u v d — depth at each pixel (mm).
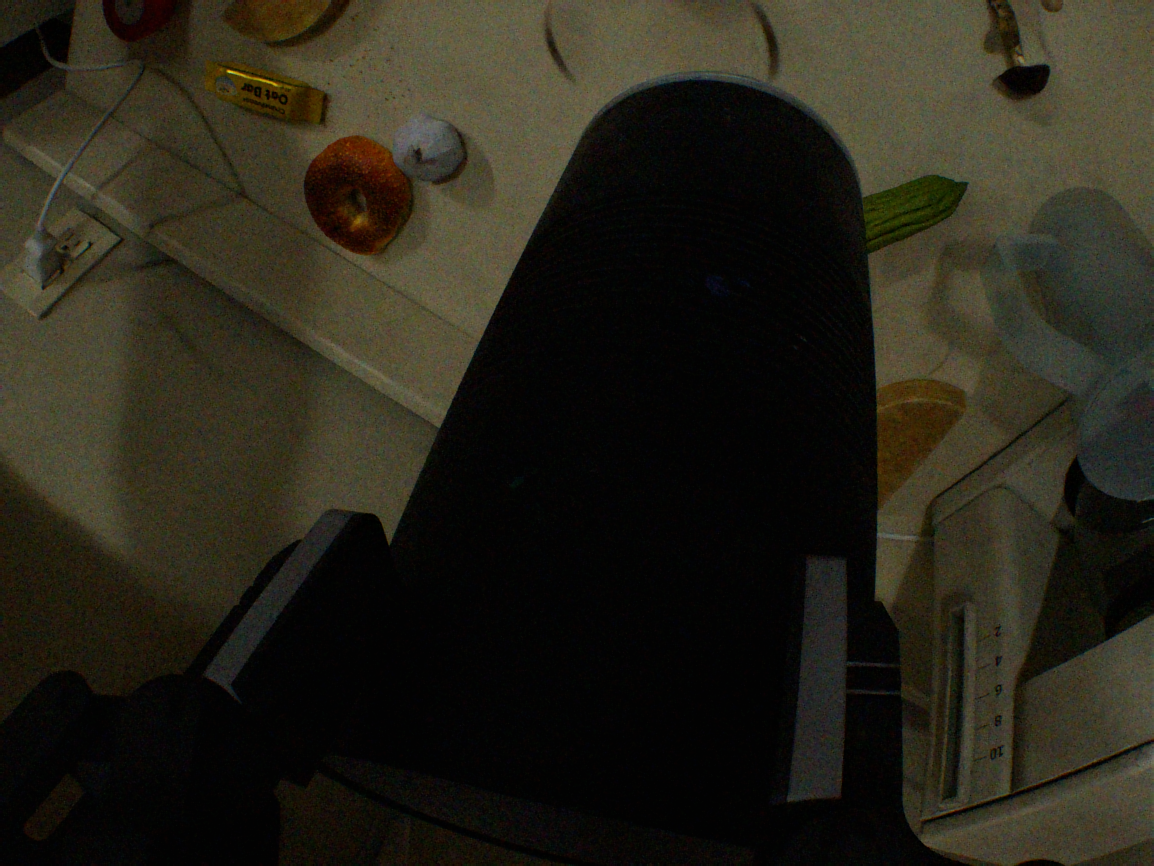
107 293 503
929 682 704
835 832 55
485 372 143
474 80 459
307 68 477
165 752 65
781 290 142
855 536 124
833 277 157
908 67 370
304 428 546
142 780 61
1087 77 324
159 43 477
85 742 69
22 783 58
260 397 539
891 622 81
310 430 548
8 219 472
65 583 387
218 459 495
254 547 479
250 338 559
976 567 506
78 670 365
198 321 540
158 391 493
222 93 484
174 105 523
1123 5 277
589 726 88
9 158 494
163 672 399
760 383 126
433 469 134
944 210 402
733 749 89
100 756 69
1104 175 364
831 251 162
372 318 588
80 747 68
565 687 91
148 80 507
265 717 79
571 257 153
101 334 485
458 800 160
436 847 431
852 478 129
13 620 352
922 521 637
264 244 568
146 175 535
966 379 517
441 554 112
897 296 489
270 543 487
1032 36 322
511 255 561
